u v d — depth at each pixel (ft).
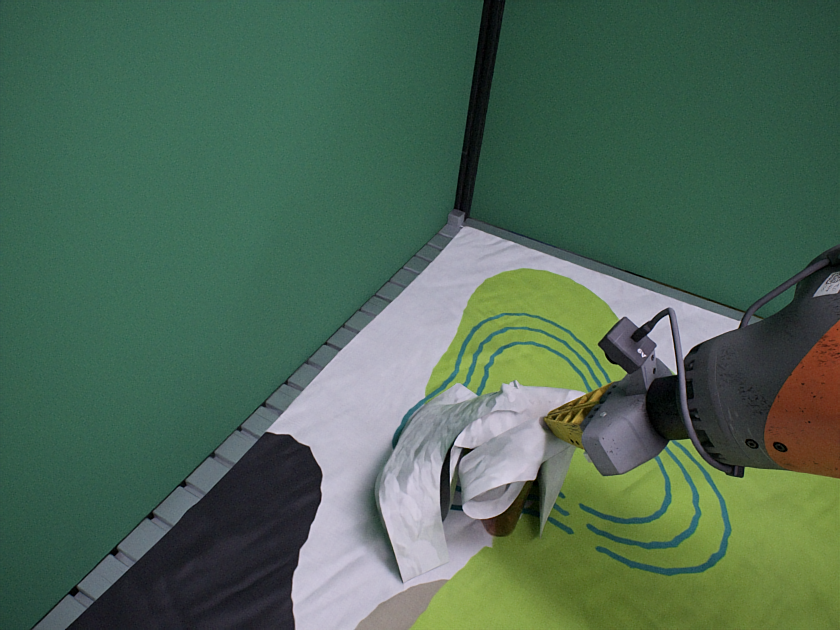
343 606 2.036
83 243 1.530
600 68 3.237
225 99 1.789
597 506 2.439
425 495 2.023
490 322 3.309
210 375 2.259
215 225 1.963
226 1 1.652
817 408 1.091
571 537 2.318
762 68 2.879
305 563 2.142
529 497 2.438
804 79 2.822
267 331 2.512
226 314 2.204
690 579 2.226
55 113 1.336
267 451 2.504
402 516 2.023
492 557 2.223
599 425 1.526
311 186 2.396
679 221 3.499
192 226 1.867
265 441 2.543
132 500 2.117
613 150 3.453
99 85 1.406
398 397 2.810
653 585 2.195
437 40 2.921
